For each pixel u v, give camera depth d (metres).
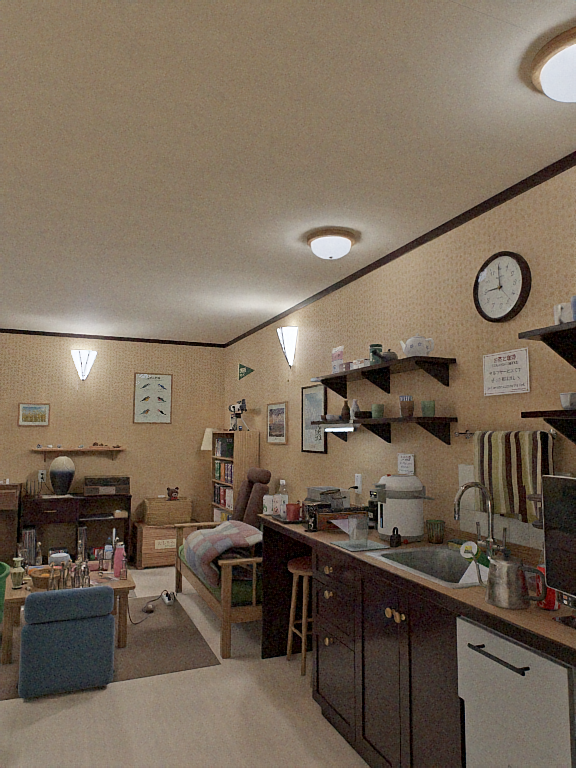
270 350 4.879
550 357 2.054
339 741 2.371
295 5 1.304
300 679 2.968
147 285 3.784
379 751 2.056
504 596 1.546
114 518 5.256
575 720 1.287
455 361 2.537
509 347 2.246
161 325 5.187
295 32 1.392
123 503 5.672
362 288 3.392
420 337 2.596
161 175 2.168
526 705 1.396
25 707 2.650
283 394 4.547
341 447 3.565
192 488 5.983
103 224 2.681
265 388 4.962
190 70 1.540
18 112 1.746
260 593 3.408
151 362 5.925
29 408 5.407
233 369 5.933
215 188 2.281
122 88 1.622
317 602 2.590
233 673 3.038
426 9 1.314
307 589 3.089
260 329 5.130
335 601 2.427
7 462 5.306
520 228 2.217
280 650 3.276
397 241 2.896
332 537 2.586
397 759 1.935
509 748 1.468
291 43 1.431
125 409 5.778
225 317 4.815
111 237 2.859
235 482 4.913
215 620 3.897
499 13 1.326
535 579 1.711
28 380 5.439
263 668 3.104
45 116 1.767
